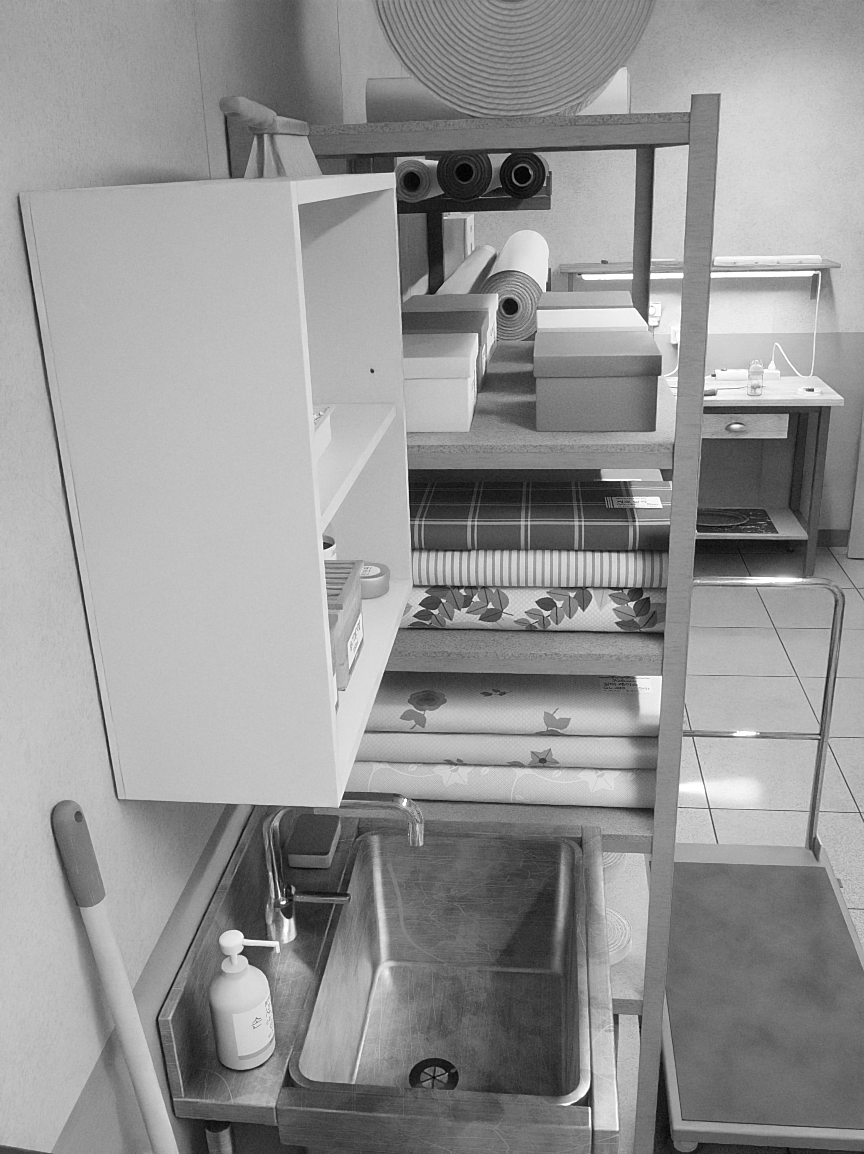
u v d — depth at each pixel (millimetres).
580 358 1463
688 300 1351
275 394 851
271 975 1343
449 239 3819
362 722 1115
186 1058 1171
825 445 4510
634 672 1559
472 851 1618
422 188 2262
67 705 918
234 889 1350
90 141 948
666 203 4655
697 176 1295
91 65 947
